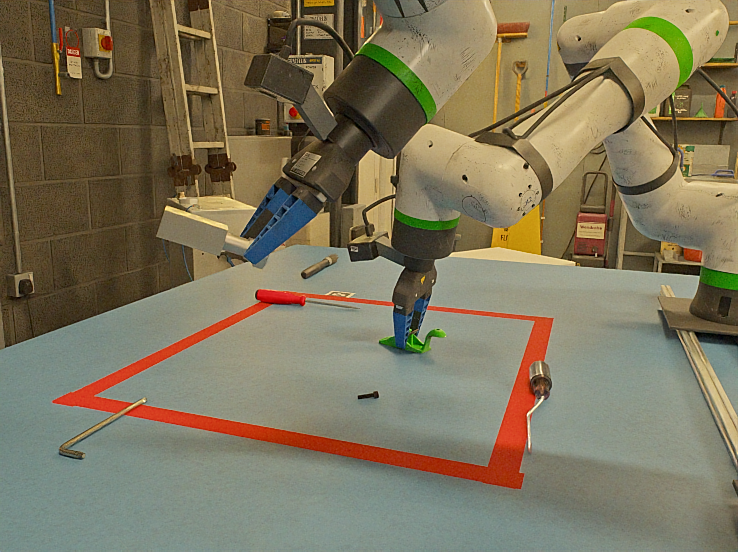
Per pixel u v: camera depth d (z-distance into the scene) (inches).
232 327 48.32
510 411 34.55
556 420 33.59
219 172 141.02
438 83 25.93
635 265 220.42
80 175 111.59
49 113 104.15
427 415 33.86
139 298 129.29
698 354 42.34
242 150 149.44
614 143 49.92
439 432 31.95
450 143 36.59
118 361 40.78
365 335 47.06
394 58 25.32
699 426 33.25
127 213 123.74
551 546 23.24
